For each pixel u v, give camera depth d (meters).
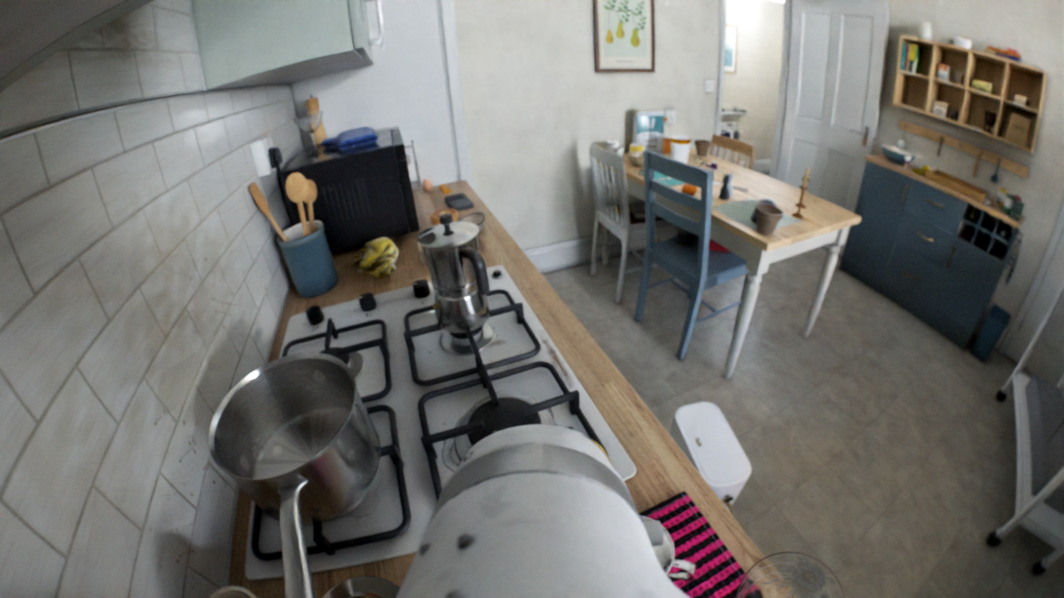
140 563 0.194
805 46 2.412
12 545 0.073
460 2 1.742
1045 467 0.590
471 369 0.602
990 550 0.665
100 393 0.224
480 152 2.194
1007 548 0.624
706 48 2.330
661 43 2.217
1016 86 1.037
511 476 0.109
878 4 1.670
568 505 0.092
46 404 0.153
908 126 1.902
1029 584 0.449
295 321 0.767
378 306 0.800
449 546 0.081
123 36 0.269
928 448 1.161
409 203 1.060
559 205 2.541
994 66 1.134
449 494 0.115
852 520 1.026
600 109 2.314
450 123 1.482
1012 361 1.385
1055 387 0.824
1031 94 0.955
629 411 0.539
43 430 0.142
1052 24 0.634
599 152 2.097
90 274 0.238
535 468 0.113
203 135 0.521
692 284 1.743
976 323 1.468
